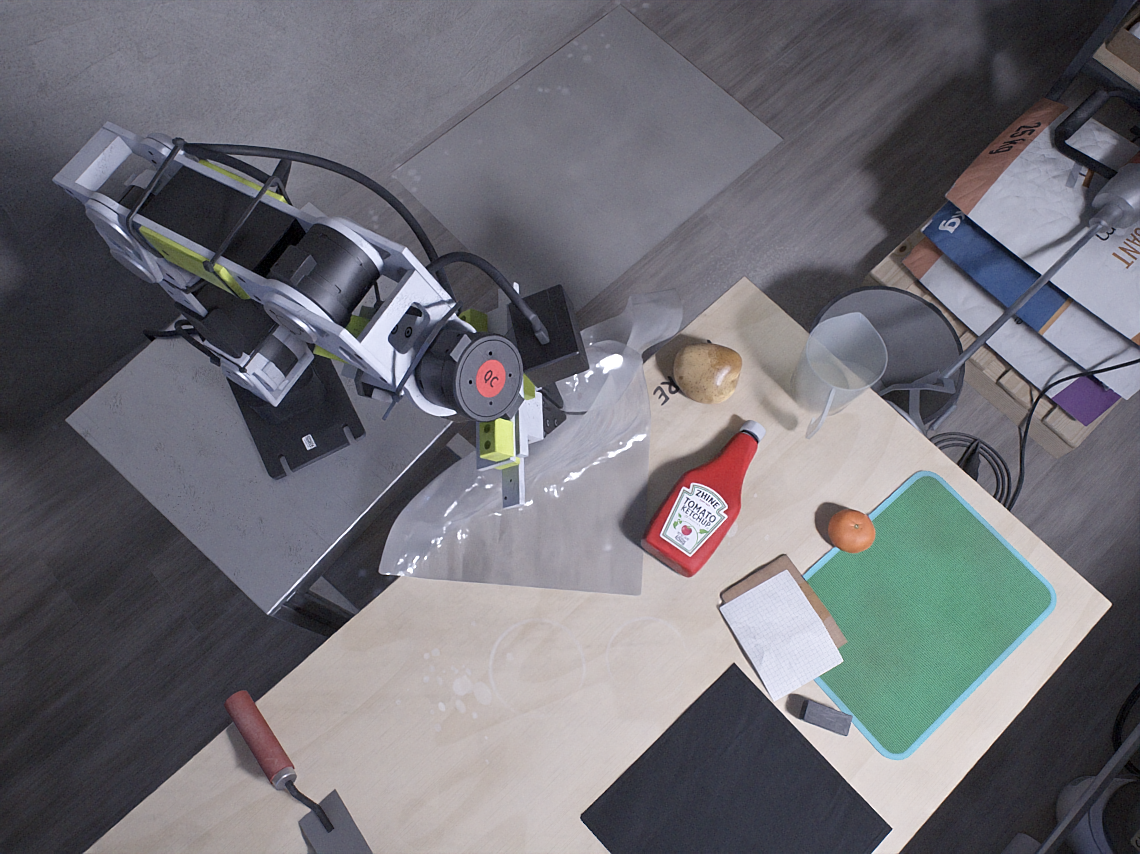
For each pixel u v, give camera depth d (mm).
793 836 919
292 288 561
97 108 1454
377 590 1779
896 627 990
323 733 953
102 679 1719
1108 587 1785
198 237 605
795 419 1076
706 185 2111
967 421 1905
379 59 1843
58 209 1545
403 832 920
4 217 1479
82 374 1898
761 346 1109
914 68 2224
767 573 1006
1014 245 1594
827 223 2071
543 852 914
